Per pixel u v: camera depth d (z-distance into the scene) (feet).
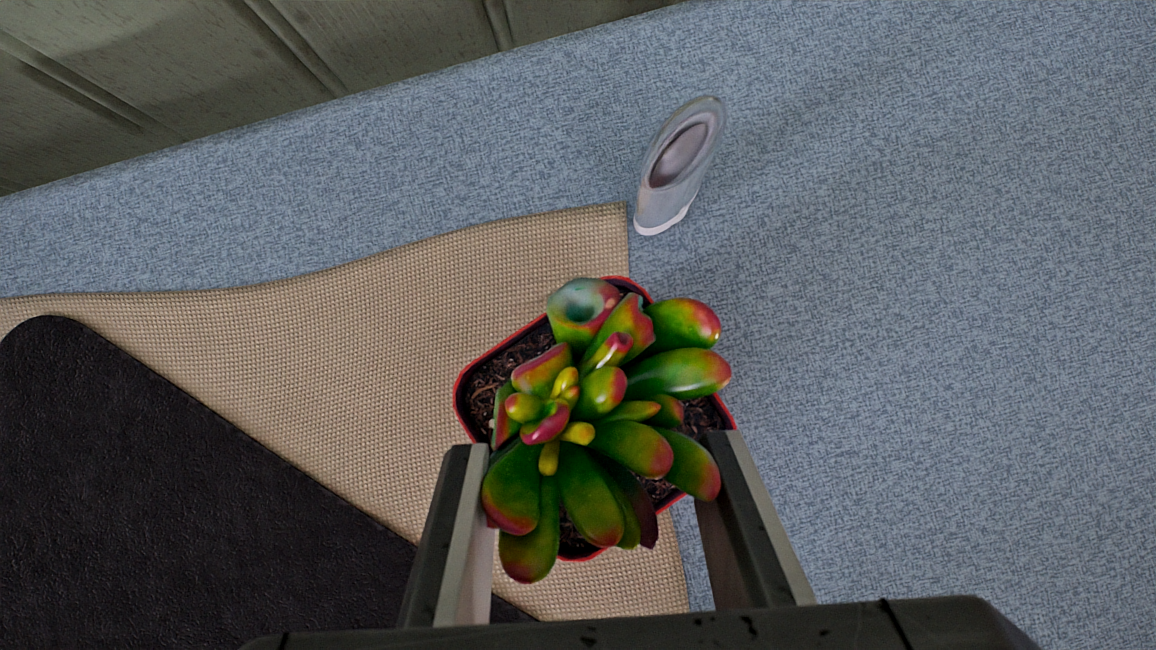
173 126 1.109
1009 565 0.771
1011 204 0.798
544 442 0.476
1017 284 0.792
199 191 0.821
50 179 1.162
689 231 0.804
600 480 0.467
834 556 0.776
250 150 0.823
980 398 0.784
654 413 0.476
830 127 0.809
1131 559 0.768
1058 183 0.799
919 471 0.780
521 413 0.490
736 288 0.799
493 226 0.808
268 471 0.788
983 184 0.801
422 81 0.829
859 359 0.790
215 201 0.820
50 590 0.784
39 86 0.914
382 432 0.795
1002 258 0.794
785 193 0.805
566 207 0.810
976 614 0.293
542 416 0.494
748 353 0.793
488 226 0.809
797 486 0.782
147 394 0.797
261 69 1.024
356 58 1.066
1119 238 0.793
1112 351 0.784
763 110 0.812
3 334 0.813
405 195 0.815
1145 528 0.770
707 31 0.820
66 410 0.797
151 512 0.787
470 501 0.435
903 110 0.809
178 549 0.784
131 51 0.899
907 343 0.790
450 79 0.825
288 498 0.785
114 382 0.798
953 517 0.776
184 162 0.824
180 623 0.778
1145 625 0.763
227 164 0.822
